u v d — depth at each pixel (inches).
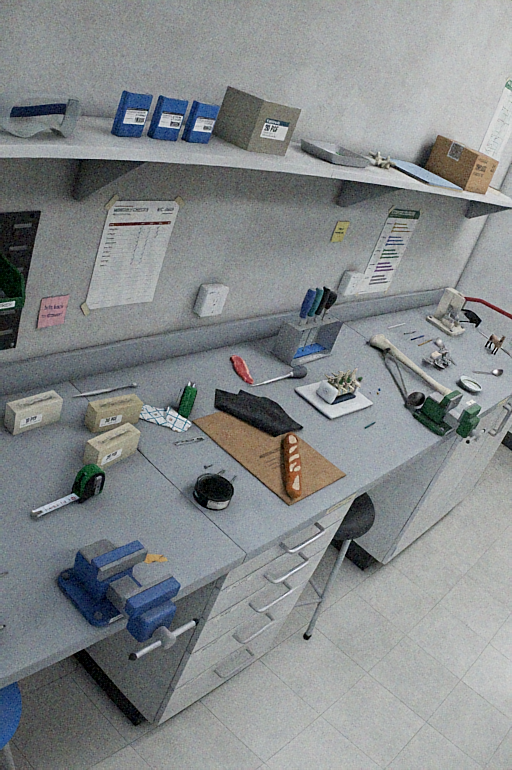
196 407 66.64
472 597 110.95
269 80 59.39
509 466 158.34
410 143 85.30
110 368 66.54
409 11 67.37
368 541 106.50
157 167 56.35
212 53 52.36
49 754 63.21
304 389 76.18
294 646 89.95
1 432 53.17
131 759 66.51
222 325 77.12
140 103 43.00
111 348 64.92
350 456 68.38
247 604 62.43
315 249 83.56
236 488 57.86
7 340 54.80
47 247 52.61
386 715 83.26
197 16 48.54
